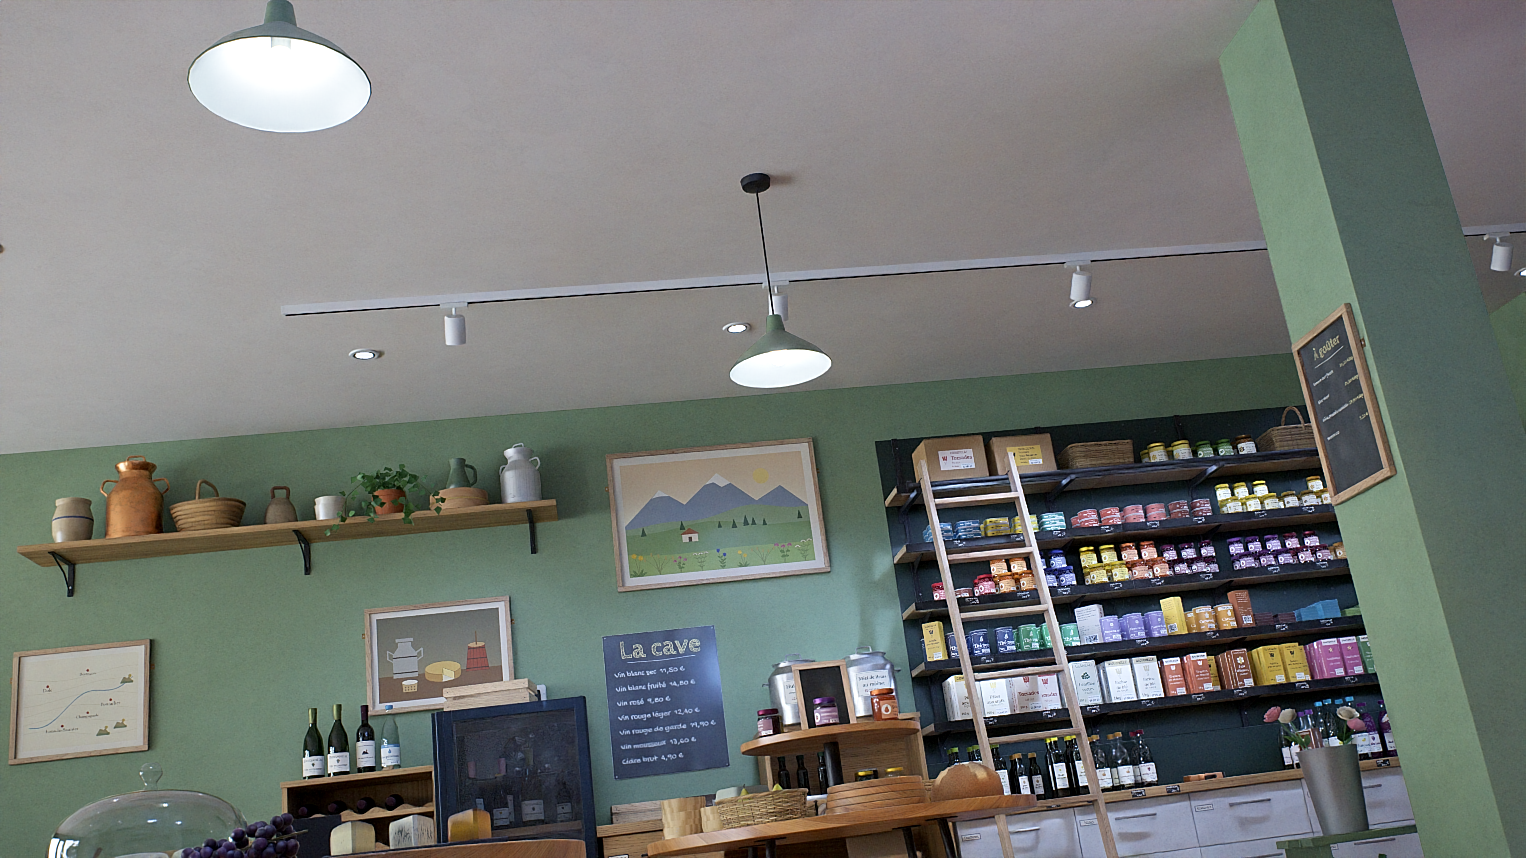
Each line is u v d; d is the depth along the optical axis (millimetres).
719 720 6055
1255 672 6244
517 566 6182
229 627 5964
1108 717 6240
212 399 5792
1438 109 4672
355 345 5441
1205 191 5056
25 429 5855
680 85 3969
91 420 5850
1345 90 3768
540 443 6376
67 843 5622
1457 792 3311
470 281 5021
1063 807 5680
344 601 6051
